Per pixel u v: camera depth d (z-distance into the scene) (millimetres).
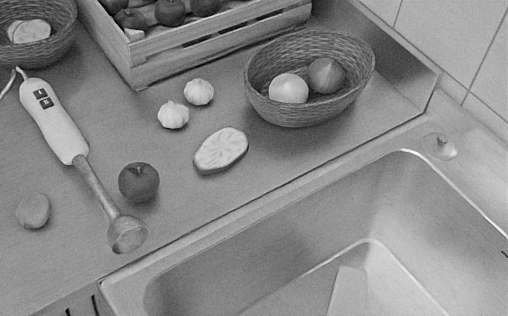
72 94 1131
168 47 1117
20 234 930
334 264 1267
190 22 1199
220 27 1162
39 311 860
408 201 1186
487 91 1051
